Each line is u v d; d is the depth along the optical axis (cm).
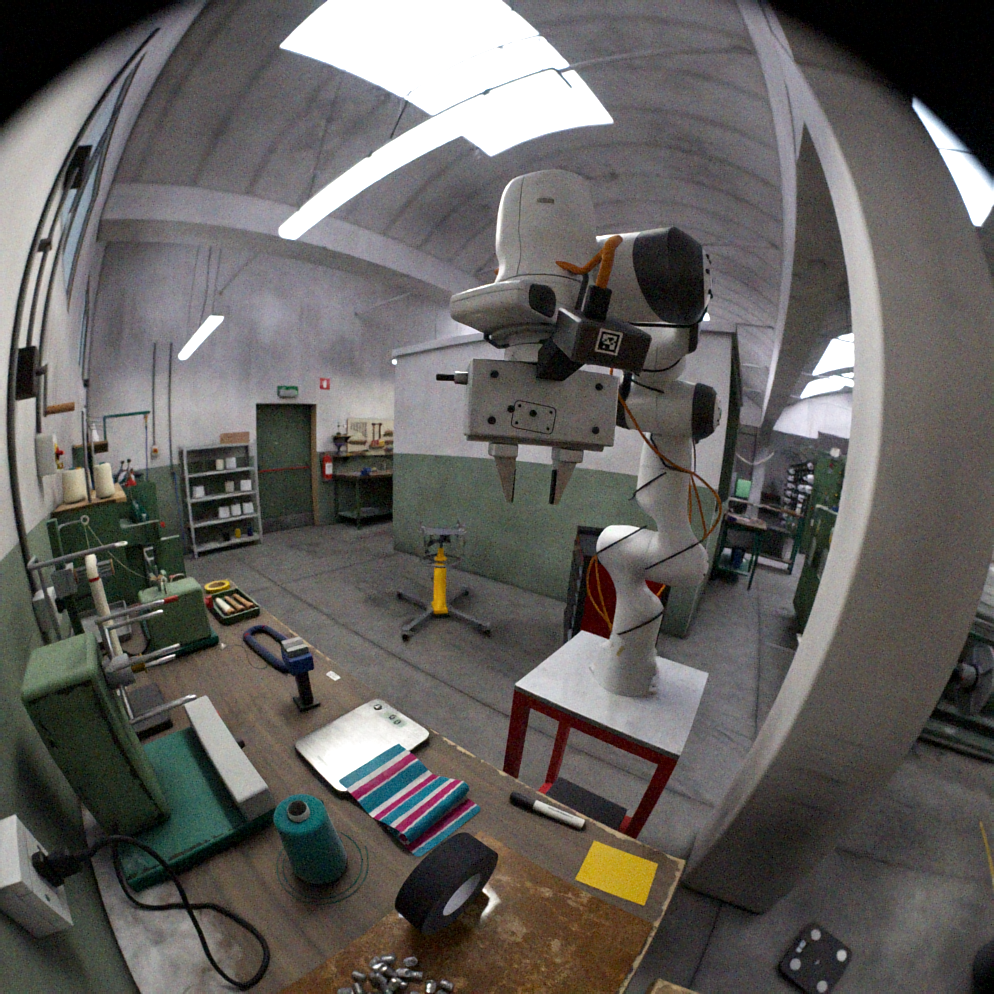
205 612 92.6
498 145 196.6
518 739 93.2
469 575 427.6
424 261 337.4
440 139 73.5
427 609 317.0
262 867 41.3
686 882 103.4
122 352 302.4
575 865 46.3
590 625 197.0
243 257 367.7
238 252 358.3
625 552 78.4
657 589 182.6
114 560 108.6
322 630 289.1
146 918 27.0
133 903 28.2
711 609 365.0
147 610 78.7
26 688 24.8
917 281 27.6
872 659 59.4
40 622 53.9
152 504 182.6
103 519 101.7
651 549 75.0
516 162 218.9
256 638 103.2
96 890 26.8
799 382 618.7
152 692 70.0
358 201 235.6
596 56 70.8
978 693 96.1
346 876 42.8
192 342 278.0
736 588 434.0
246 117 103.3
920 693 50.2
